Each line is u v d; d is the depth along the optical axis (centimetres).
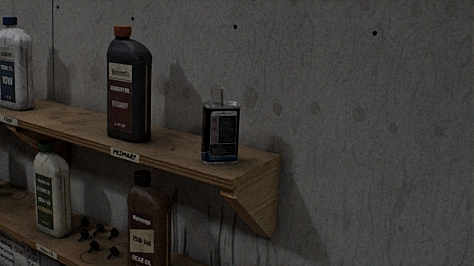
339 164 101.8
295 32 102.7
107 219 142.8
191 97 119.6
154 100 126.1
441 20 86.9
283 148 108.3
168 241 113.9
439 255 93.3
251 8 107.3
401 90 92.8
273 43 105.8
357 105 97.9
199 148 109.2
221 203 119.6
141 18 124.4
